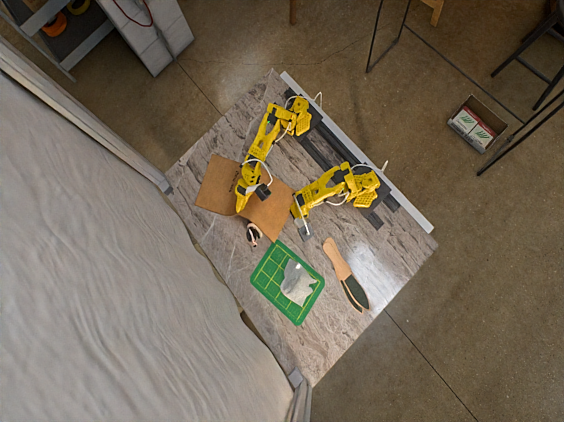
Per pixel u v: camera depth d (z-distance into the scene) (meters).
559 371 1.500
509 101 1.842
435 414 1.528
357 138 1.917
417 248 1.036
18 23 1.928
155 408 0.360
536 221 1.669
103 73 2.308
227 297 1.008
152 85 2.222
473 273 1.652
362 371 1.615
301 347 1.014
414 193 1.792
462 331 1.596
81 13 2.313
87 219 0.530
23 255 0.332
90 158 0.731
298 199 0.912
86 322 0.367
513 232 1.672
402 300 1.668
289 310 1.043
